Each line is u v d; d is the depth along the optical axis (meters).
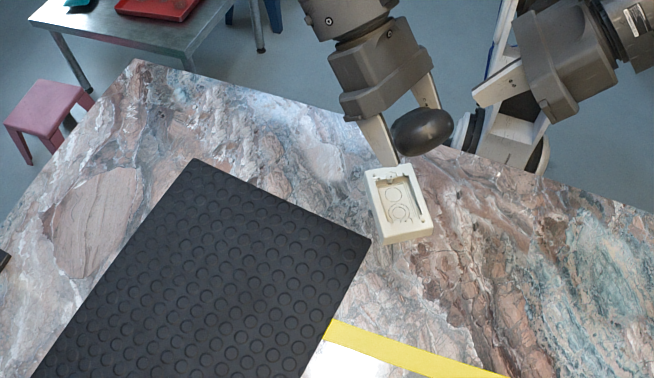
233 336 0.604
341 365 0.587
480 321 0.617
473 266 0.663
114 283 0.643
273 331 0.609
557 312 0.621
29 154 1.659
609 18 0.298
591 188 1.595
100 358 0.581
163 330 0.606
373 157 0.773
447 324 0.616
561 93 0.327
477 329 0.611
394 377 0.577
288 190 0.738
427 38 2.043
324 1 0.377
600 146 1.704
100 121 0.825
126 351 0.588
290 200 0.727
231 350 0.594
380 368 0.584
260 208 0.715
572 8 0.341
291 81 1.888
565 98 0.328
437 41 2.032
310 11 0.394
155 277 0.650
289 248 0.678
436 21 2.115
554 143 1.710
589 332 0.602
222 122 0.818
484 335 0.606
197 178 0.747
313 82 1.884
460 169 0.759
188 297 0.634
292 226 0.698
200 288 0.642
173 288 0.641
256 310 0.625
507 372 0.577
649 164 1.656
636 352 0.582
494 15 2.154
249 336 0.605
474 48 2.010
